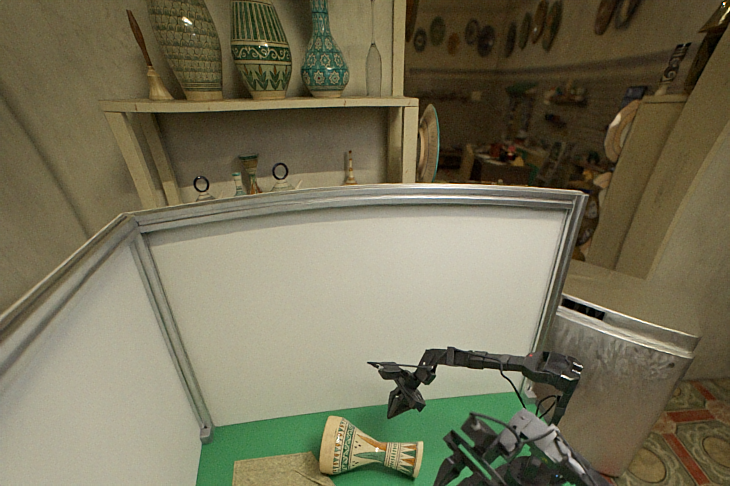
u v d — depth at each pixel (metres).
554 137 5.867
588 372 1.786
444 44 6.873
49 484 0.514
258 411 1.347
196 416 1.258
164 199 1.455
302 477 1.212
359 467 1.243
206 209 0.797
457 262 1.060
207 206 0.793
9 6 1.085
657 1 4.058
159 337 0.994
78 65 1.155
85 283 0.583
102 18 1.103
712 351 2.667
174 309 1.004
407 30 1.296
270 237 0.917
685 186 1.739
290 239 0.932
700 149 1.655
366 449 1.141
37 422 0.500
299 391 1.318
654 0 4.089
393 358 1.286
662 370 1.604
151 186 1.178
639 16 4.247
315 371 1.269
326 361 1.248
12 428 0.453
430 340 1.255
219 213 0.813
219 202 0.795
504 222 0.981
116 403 0.743
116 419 0.739
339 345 1.212
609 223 2.355
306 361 1.234
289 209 0.840
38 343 0.467
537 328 1.261
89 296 0.653
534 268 1.103
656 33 4.062
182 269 0.926
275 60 1.055
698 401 2.716
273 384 1.275
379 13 1.163
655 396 1.711
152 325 0.948
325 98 1.114
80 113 1.224
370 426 1.359
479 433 0.611
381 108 1.349
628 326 1.562
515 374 1.424
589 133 5.097
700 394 2.776
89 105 1.213
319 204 0.845
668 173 1.815
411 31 1.265
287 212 0.877
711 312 2.375
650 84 4.131
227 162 1.402
